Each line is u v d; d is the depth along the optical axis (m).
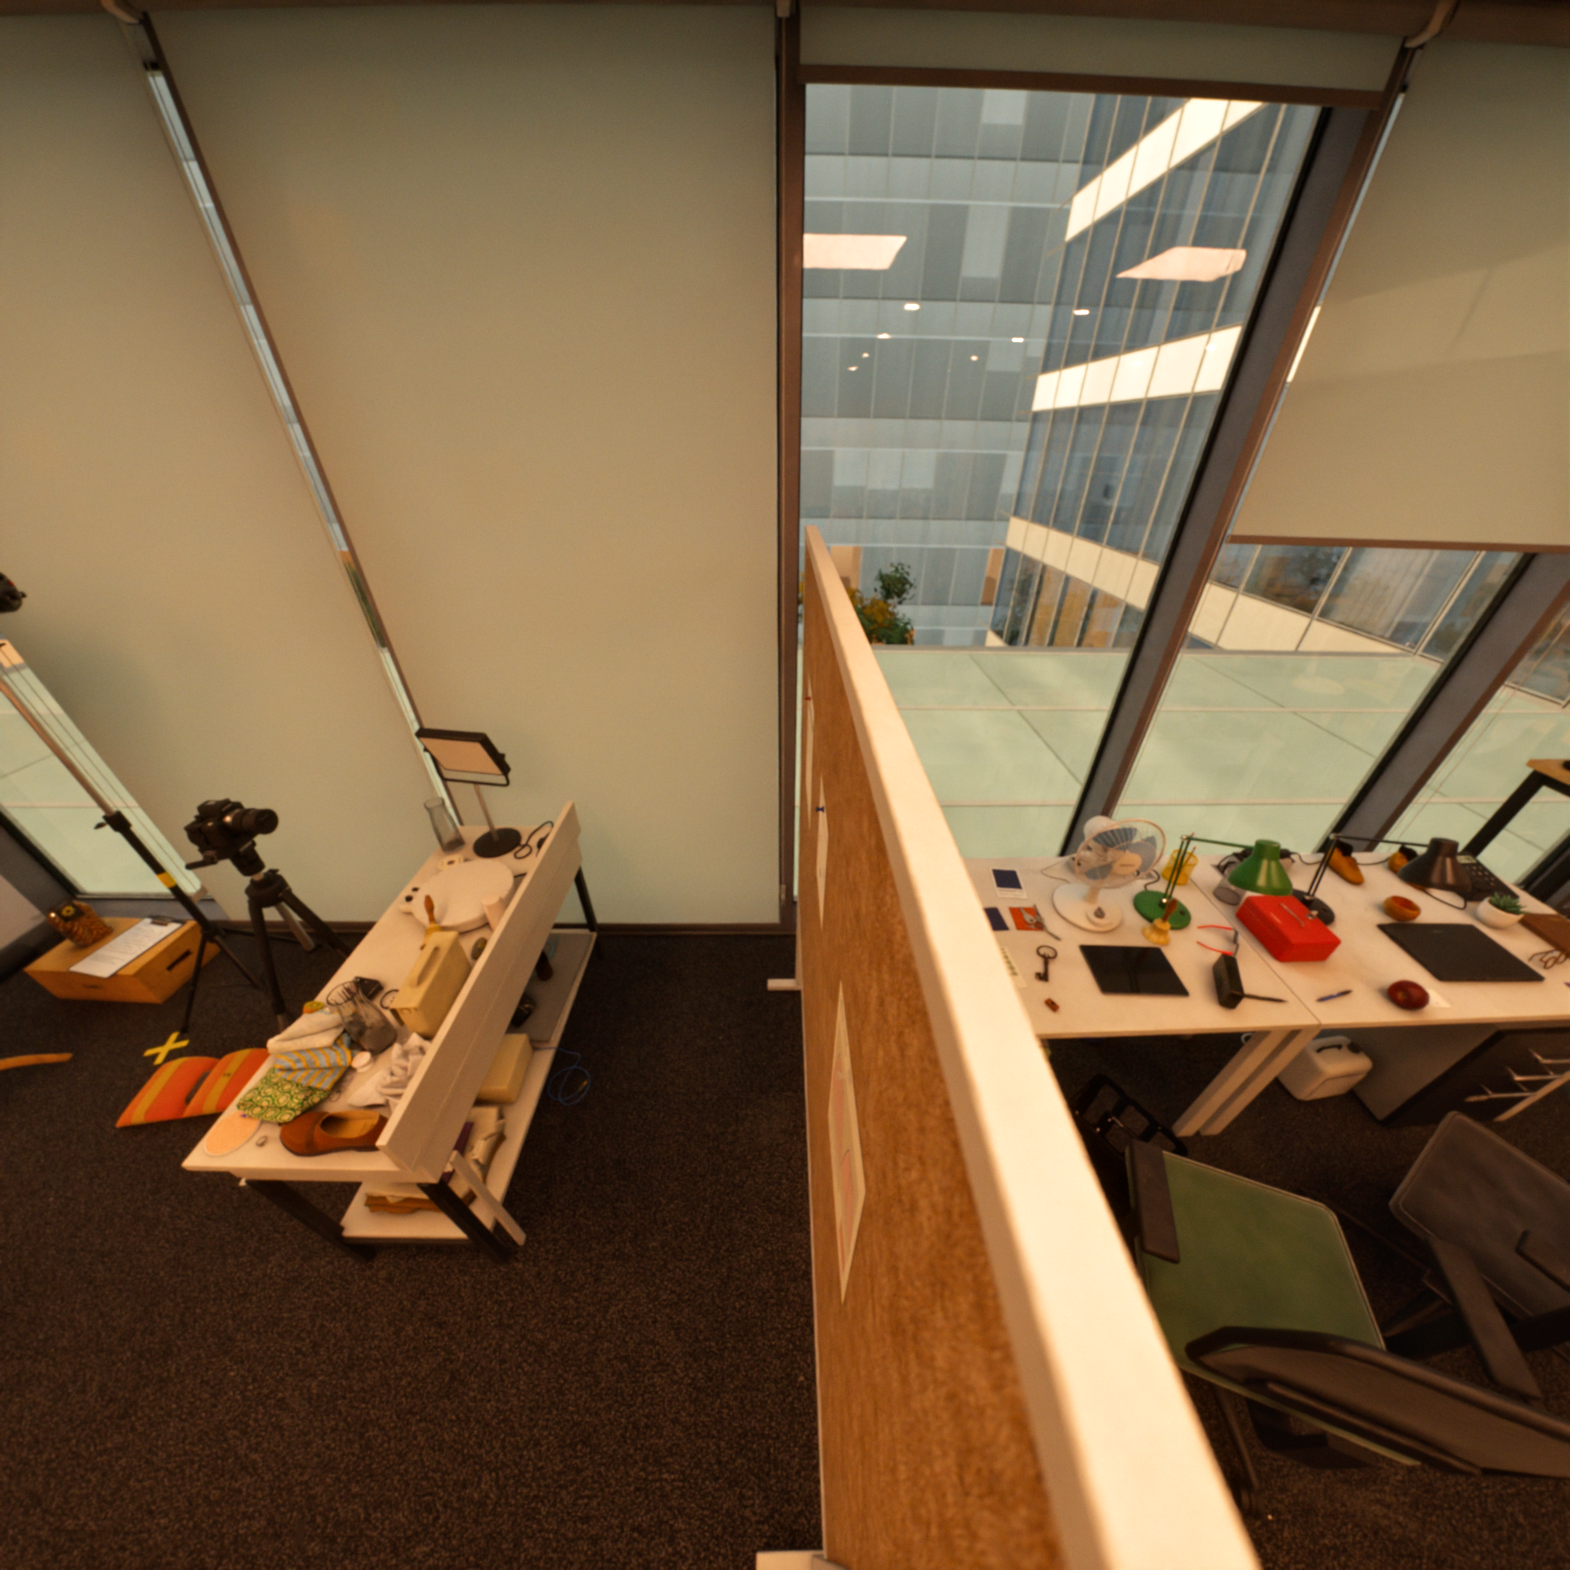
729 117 1.114
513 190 1.170
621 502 1.534
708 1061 2.052
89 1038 2.064
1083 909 1.693
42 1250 1.499
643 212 1.196
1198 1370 1.035
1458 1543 1.092
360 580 1.665
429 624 1.718
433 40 1.042
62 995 2.199
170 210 1.168
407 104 1.091
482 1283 1.476
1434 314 1.303
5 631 1.696
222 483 1.479
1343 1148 1.769
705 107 1.105
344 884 2.350
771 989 2.314
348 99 1.084
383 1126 1.100
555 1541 1.107
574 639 1.756
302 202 1.169
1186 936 1.636
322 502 1.504
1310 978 1.500
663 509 1.547
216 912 2.554
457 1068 1.255
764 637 1.764
